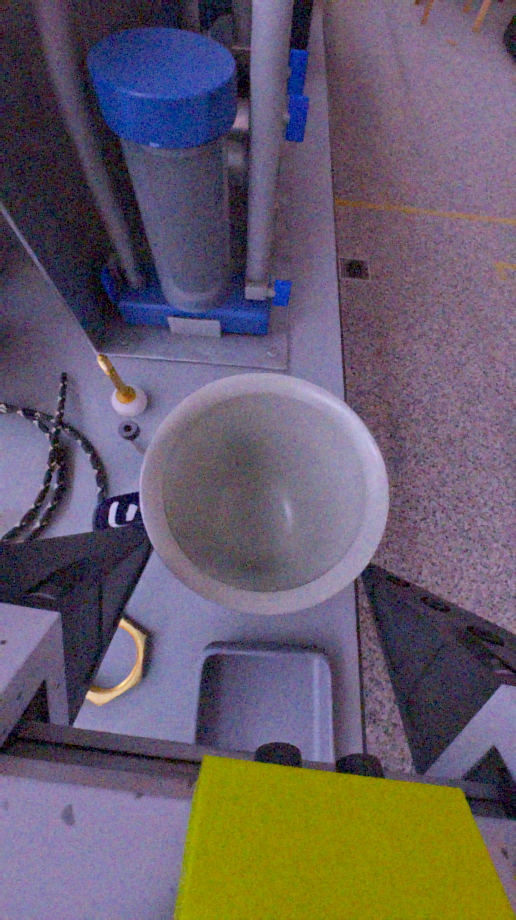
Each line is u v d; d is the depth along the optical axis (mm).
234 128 239
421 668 78
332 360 246
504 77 2168
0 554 69
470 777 60
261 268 207
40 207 159
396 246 1437
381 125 1815
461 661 68
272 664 167
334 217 314
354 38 2226
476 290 1369
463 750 62
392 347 1220
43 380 223
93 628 70
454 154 1757
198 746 51
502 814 51
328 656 173
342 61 2079
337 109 1846
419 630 82
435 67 2146
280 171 326
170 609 176
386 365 1187
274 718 159
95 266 217
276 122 139
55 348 233
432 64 2160
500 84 2123
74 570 71
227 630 174
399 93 1972
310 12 348
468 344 1253
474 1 2678
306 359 245
